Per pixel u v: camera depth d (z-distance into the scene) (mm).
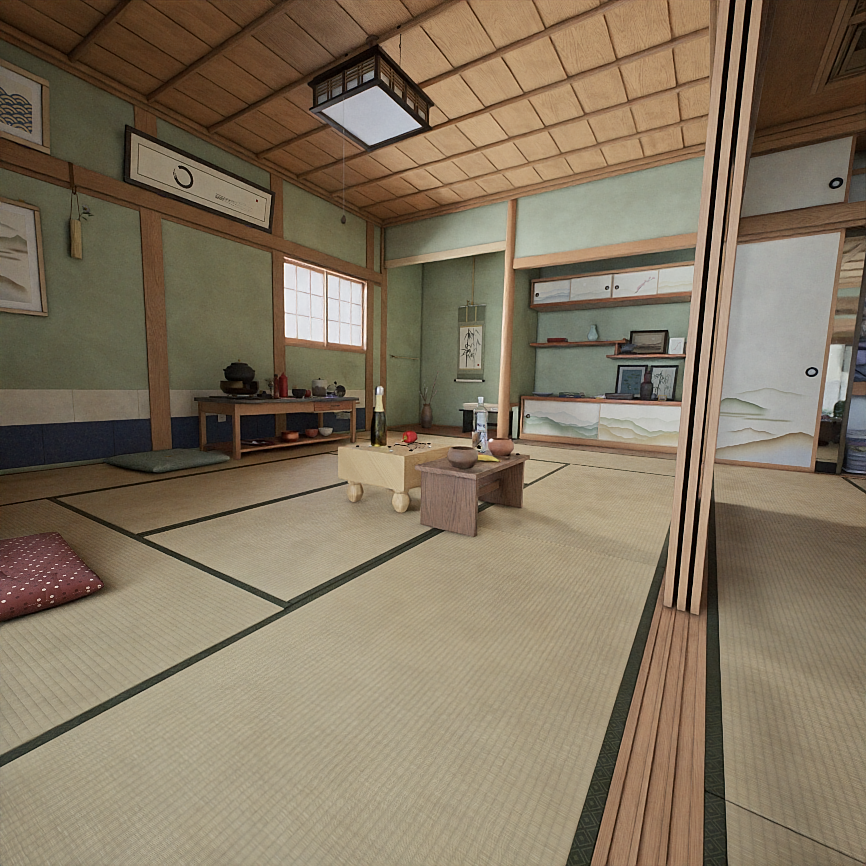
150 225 3319
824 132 3244
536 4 2354
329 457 3642
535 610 1248
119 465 3017
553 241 4435
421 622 1170
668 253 4672
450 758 750
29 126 2689
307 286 4741
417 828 632
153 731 793
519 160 3966
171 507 2145
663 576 1495
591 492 2658
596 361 5164
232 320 3951
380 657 1018
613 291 4680
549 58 2729
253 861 585
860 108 3121
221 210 3751
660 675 985
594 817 654
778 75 2844
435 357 6388
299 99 3191
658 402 4361
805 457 3494
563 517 2138
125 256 3208
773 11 1461
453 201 4892
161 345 3453
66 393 2981
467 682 940
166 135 3374
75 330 2995
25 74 2611
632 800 686
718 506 2413
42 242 2816
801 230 3363
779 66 2766
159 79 3024
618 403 4589
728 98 1113
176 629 1112
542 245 4499
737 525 2083
